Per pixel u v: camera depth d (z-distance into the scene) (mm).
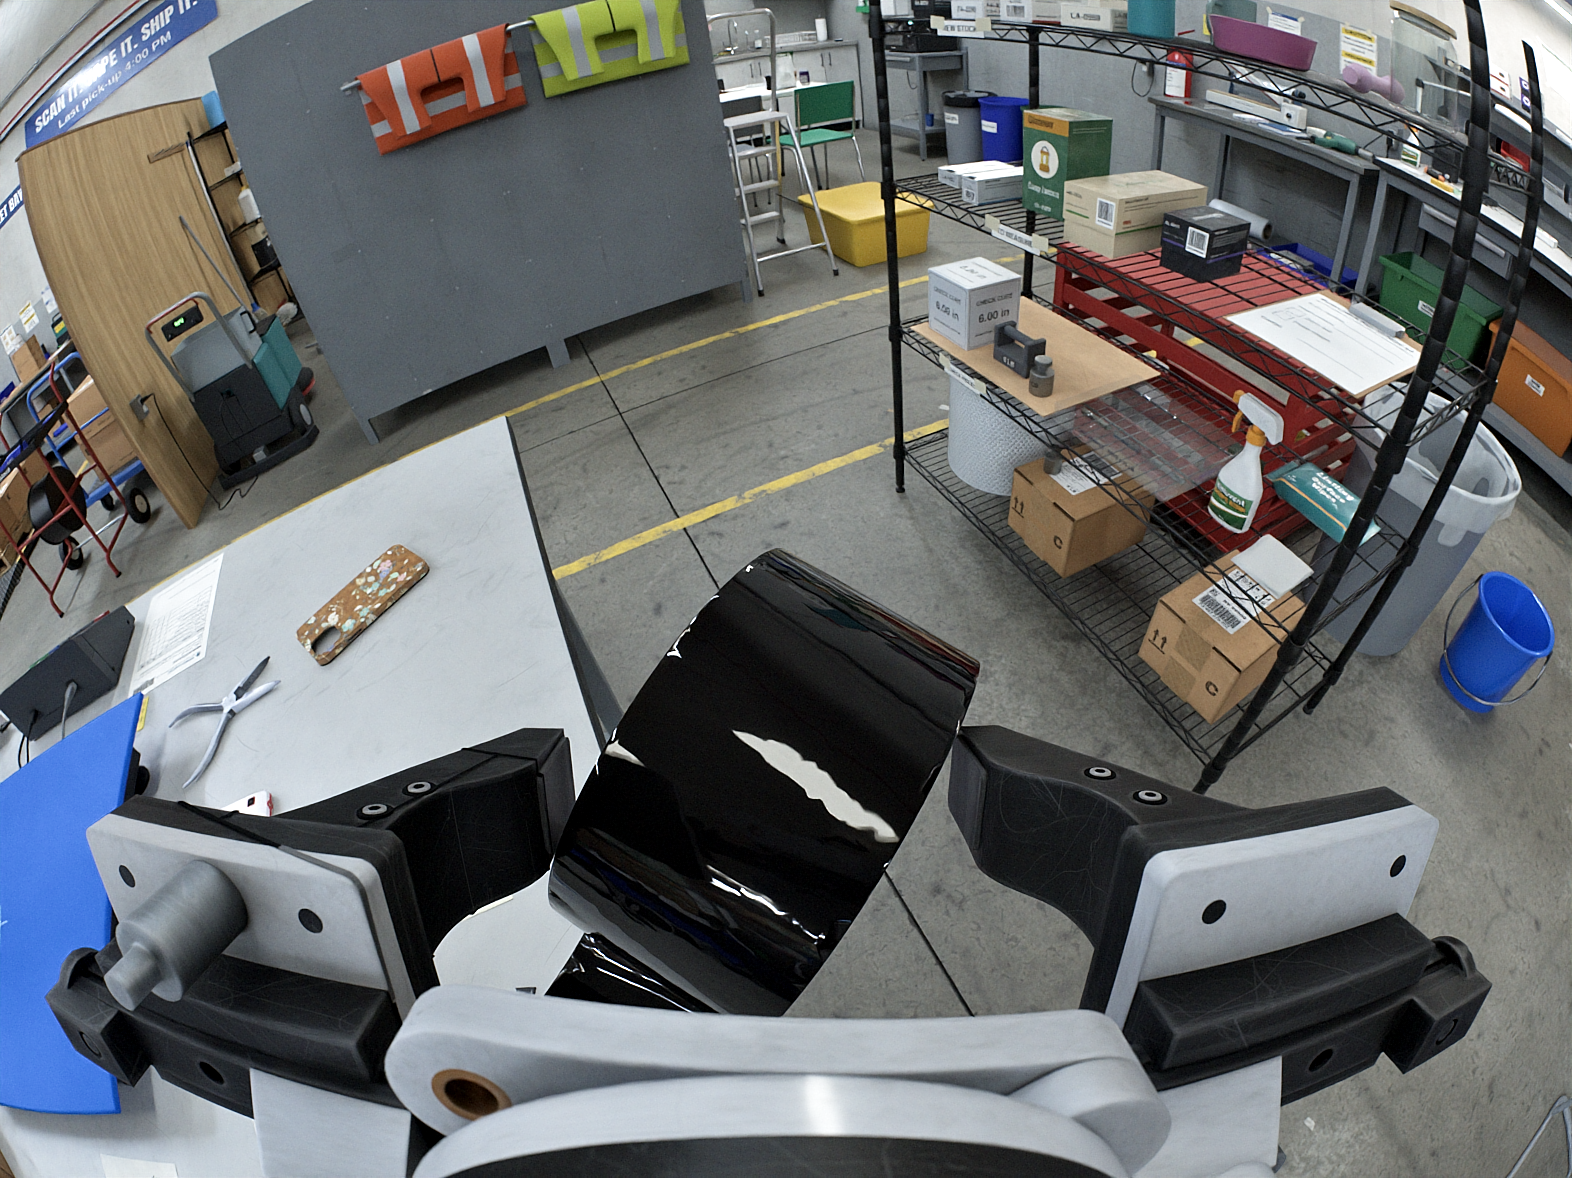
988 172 1188
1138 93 3185
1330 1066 54
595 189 2427
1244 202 2970
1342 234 2062
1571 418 1398
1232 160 2889
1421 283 1844
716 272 2891
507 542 674
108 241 1941
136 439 2151
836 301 2958
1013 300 1445
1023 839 109
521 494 728
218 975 52
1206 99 2558
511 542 673
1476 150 338
